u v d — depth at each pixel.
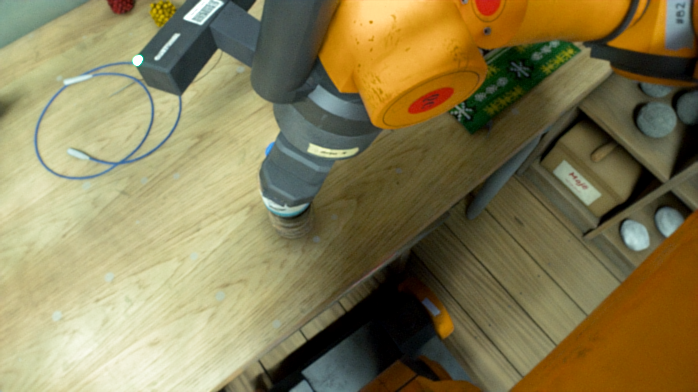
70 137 0.668
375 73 0.202
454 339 1.300
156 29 0.765
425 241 1.433
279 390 1.059
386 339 1.119
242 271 0.580
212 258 0.587
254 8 0.787
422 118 0.243
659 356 0.057
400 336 1.103
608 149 1.262
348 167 0.648
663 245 0.134
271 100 0.259
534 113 0.693
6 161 0.648
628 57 0.325
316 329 1.311
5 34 0.738
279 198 0.376
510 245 1.429
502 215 1.474
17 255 0.584
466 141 0.669
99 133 0.671
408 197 0.628
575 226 1.458
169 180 0.636
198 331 0.546
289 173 0.366
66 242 0.594
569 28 0.275
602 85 1.146
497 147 0.665
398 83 0.194
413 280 1.216
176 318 0.552
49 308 0.554
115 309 0.555
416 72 0.190
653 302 0.066
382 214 0.616
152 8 0.740
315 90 0.261
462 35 0.199
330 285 0.573
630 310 0.067
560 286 1.371
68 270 0.576
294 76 0.237
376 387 0.650
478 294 1.359
